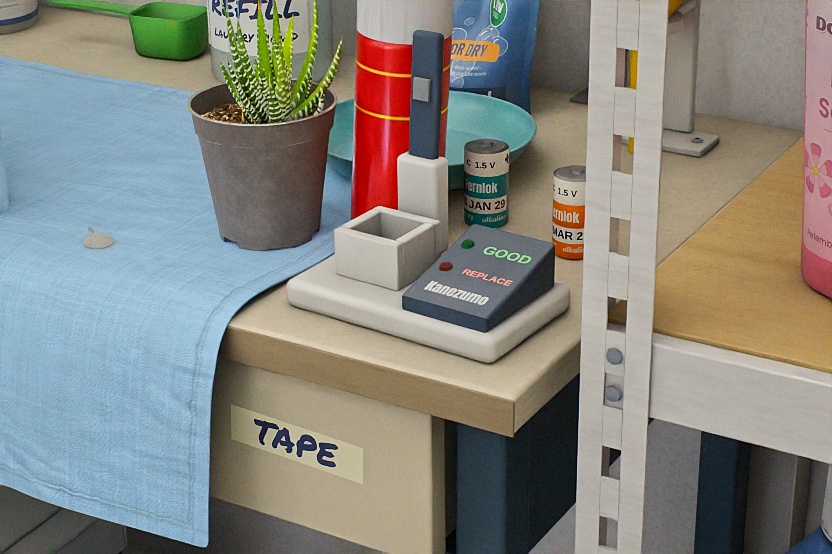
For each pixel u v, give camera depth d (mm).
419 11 906
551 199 1034
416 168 901
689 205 1023
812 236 825
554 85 1247
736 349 785
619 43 743
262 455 924
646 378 799
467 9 1158
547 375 836
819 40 784
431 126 894
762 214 929
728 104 1181
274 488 929
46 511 1368
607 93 755
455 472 905
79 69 1290
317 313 892
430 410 834
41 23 1407
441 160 900
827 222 812
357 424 880
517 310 853
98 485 931
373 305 866
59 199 1040
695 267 866
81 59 1313
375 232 911
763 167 1079
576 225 941
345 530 912
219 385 922
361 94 939
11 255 958
